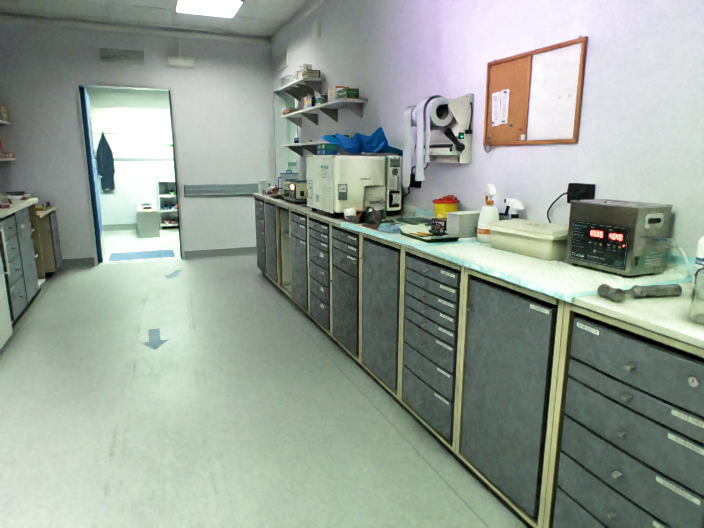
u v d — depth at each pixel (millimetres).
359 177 3096
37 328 3822
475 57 2572
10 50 5277
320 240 3496
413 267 2269
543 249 1906
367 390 2815
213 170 6302
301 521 1802
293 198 4204
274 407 2622
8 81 5323
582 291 1467
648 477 1242
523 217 2340
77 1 4811
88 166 5840
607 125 1881
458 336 1991
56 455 2198
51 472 2080
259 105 6360
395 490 1970
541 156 2204
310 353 3343
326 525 1783
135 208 8975
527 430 1647
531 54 2186
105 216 8815
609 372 1324
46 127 5534
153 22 5567
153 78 5841
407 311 2364
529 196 2292
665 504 1207
